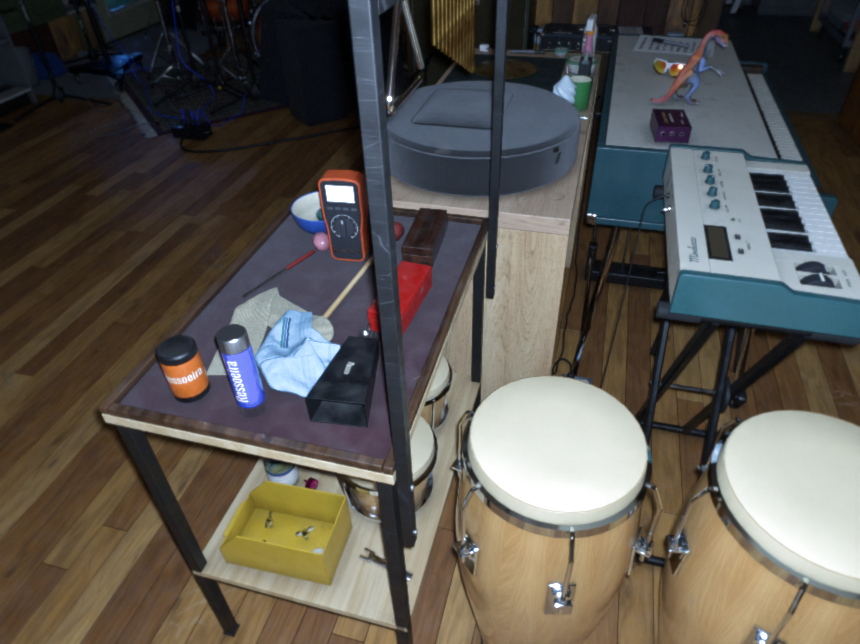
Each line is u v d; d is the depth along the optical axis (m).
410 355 1.070
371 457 0.880
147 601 1.553
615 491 0.898
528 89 1.827
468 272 1.243
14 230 3.074
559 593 0.965
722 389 1.479
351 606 1.227
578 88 1.971
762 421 0.996
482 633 1.293
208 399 0.999
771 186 1.277
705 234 1.115
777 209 1.200
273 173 3.516
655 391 1.518
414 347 1.086
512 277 1.613
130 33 6.122
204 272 2.729
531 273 1.589
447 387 1.504
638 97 1.869
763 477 0.911
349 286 1.212
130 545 1.678
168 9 6.072
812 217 1.194
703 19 3.732
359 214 1.235
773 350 1.189
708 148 1.404
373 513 1.368
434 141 1.538
